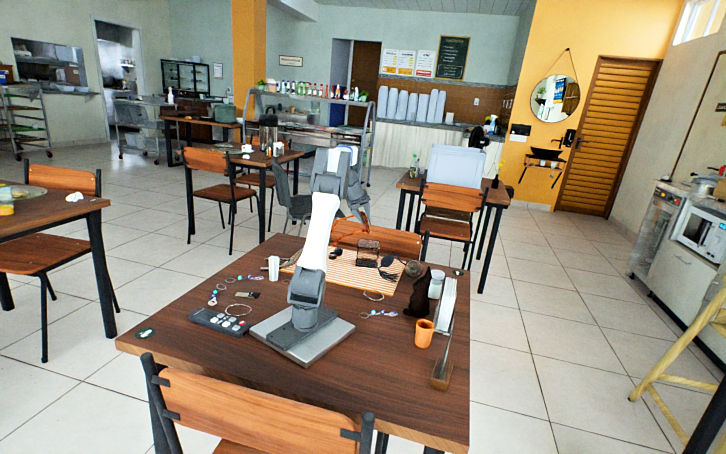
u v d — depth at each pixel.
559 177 5.326
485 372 2.014
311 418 0.644
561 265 3.556
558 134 5.159
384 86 7.205
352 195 1.250
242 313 1.005
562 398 1.886
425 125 6.823
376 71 8.448
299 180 5.754
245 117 5.705
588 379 2.043
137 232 3.298
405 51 7.072
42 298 1.708
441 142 6.907
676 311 2.626
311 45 7.467
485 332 2.372
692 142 3.748
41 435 1.424
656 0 4.456
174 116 5.477
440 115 7.106
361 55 8.422
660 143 4.335
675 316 2.736
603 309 2.814
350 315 1.048
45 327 1.738
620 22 4.607
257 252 1.377
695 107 3.804
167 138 5.569
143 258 2.852
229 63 8.012
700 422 1.333
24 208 1.554
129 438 1.448
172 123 8.048
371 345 0.931
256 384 0.780
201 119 5.363
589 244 4.230
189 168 3.163
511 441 1.611
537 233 4.424
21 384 1.637
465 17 6.655
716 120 3.455
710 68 3.680
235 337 0.902
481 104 7.023
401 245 1.547
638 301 2.998
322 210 0.946
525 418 1.739
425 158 7.042
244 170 5.573
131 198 4.154
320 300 0.897
